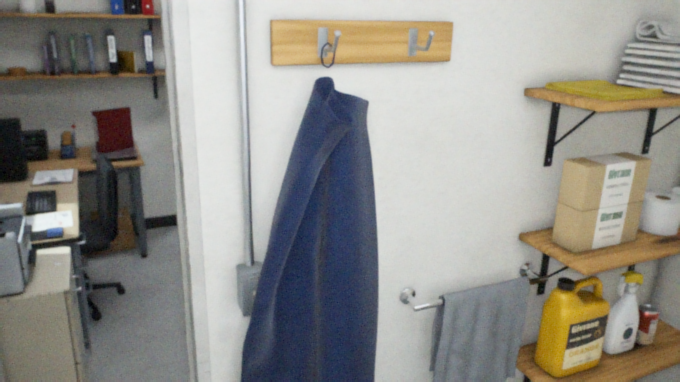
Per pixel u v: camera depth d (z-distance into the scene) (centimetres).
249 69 114.1
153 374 283.4
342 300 125.5
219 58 110.9
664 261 193.7
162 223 463.8
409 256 146.8
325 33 116.2
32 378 225.8
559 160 159.3
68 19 391.9
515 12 137.4
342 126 112.2
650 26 154.4
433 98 135.0
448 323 148.1
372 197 129.0
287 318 128.9
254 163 120.7
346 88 124.5
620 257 147.1
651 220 162.7
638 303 197.2
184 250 124.7
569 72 150.7
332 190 120.4
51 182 334.8
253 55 113.5
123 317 333.0
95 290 362.7
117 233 327.8
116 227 326.6
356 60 121.4
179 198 120.6
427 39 127.2
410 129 134.9
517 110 147.1
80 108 412.3
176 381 278.6
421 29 125.7
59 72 379.3
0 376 208.6
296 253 125.2
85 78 407.6
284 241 115.6
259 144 119.9
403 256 145.9
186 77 109.3
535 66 145.2
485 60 138.0
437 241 149.3
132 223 453.3
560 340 157.8
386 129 132.1
